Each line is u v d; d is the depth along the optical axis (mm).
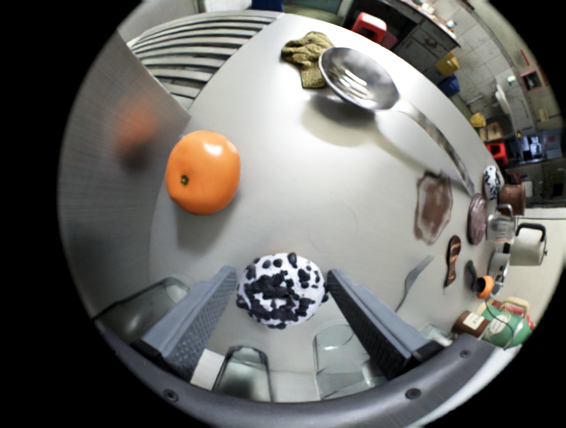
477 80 998
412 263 171
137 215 89
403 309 168
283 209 145
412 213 172
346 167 158
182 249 123
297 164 149
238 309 131
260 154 143
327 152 155
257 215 141
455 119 206
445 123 197
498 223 188
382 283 162
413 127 179
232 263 134
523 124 749
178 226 124
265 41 147
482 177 221
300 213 148
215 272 129
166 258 117
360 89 161
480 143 228
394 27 1049
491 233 203
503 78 575
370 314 67
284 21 153
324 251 151
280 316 108
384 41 1044
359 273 157
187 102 128
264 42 146
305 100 153
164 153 110
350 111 162
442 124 195
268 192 143
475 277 189
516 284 193
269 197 143
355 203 158
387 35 1048
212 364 92
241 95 141
